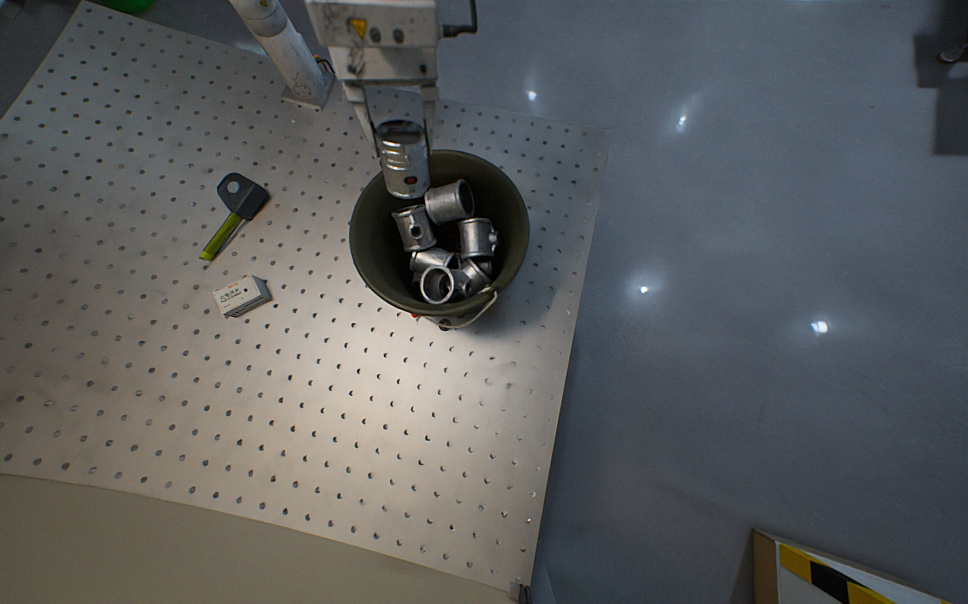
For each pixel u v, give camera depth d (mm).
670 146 1792
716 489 1396
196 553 539
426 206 594
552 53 1947
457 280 559
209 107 883
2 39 1945
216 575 503
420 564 632
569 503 1386
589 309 1583
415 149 342
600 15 2003
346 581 542
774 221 1680
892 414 1465
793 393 1485
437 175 604
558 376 712
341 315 749
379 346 731
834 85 1853
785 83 1866
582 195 816
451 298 558
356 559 601
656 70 1907
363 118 332
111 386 718
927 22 1919
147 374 722
